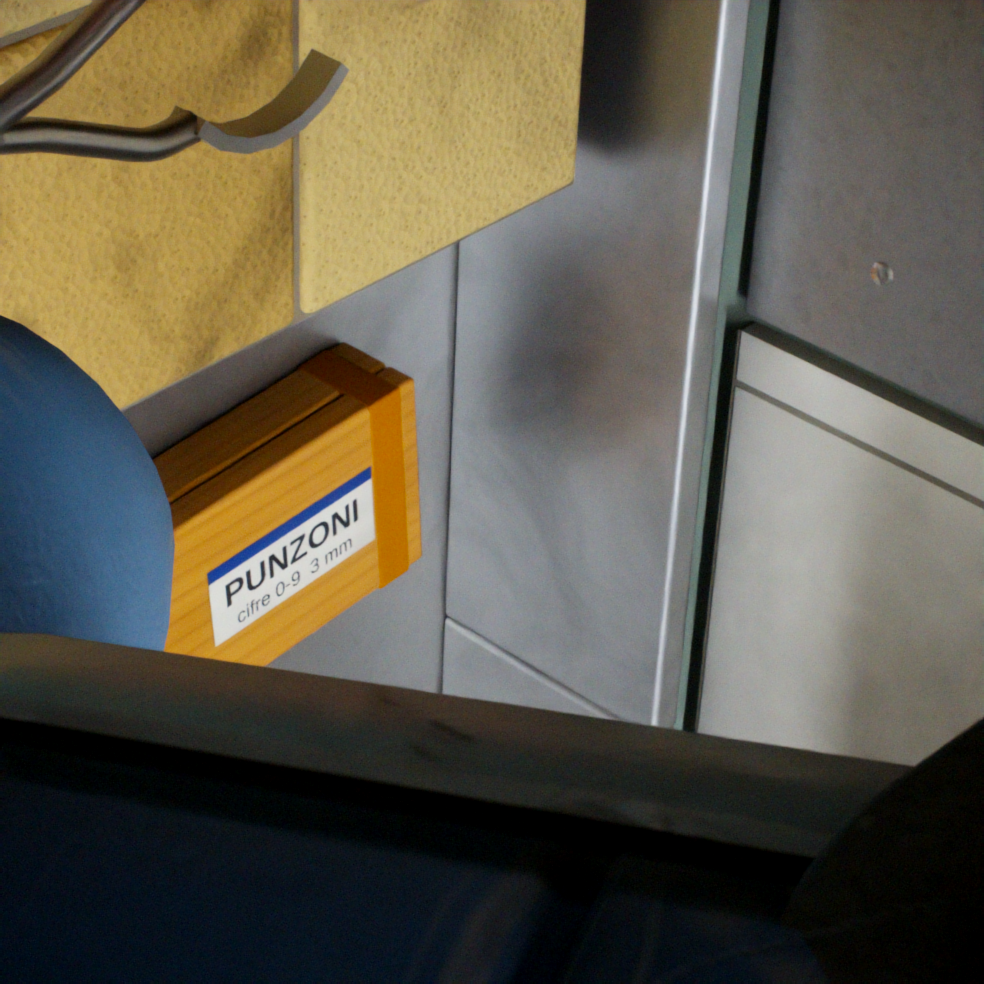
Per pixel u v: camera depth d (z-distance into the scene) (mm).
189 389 843
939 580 855
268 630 870
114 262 696
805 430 868
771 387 870
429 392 938
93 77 663
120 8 591
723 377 895
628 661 941
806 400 862
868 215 816
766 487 891
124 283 702
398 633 987
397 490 890
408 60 750
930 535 850
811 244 837
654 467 892
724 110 813
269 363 866
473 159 790
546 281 890
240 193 721
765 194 841
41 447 85
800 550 892
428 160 775
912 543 857
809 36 804
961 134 781
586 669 959
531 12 781
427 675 1014
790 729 931
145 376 724
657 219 844
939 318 814
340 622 957
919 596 864
